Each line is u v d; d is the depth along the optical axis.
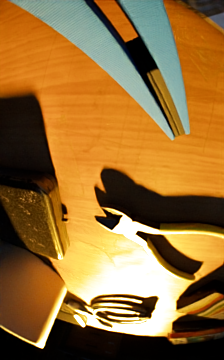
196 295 0.175
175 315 0.235
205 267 0.158
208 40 0.069
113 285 0.207
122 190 0.130
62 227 0.156
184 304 0.183
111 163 0.121
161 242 0.149
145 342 1.665
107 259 0.178
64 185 0.139
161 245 0.151
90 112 0.106
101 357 1.091
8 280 0.167
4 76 0.101
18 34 0.083
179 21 0.067
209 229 0.123
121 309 0.223
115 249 0.166
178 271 0.160
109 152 0.117
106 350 1.151
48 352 2.500
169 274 0.173
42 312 0.175
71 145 0.120
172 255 0.156
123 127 0.107
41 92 0.104
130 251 0.163
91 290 0.229
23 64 0.095
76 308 0.257
